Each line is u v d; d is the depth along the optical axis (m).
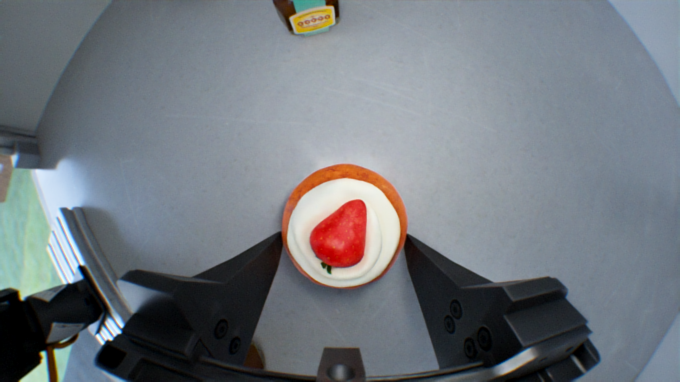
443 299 0.077
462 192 0.164
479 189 0.163
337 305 0.166
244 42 0.170
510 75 0.162
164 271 0.172
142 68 0.175
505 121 0.162
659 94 0.150
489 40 0.163
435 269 0.085
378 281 0.165
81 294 0.129
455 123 0.164
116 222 0.175
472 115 0.163
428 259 0.092
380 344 0.165
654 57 0.146
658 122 0.151
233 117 0.170
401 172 0.165
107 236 0.176
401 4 0.166
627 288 0.153
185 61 0.173
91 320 0.129
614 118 0.156
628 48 0.153
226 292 0.067
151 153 0.173
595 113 0.157
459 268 0.081
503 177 0.162
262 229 0.169
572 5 0.157
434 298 0.084
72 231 0.151
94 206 0.177
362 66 0.167
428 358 0.163
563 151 0.160
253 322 0.085
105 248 0.176
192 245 0.171
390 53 0.166
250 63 0.170
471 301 0.060
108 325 0.144
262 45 0.170
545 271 0.160
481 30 0.163
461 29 0.164
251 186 0.169
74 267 0.147
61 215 0.148
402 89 0.166
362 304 0.166
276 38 0.169
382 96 0.166
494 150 0.163
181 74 0.173
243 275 0.079
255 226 0.169
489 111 0.163
